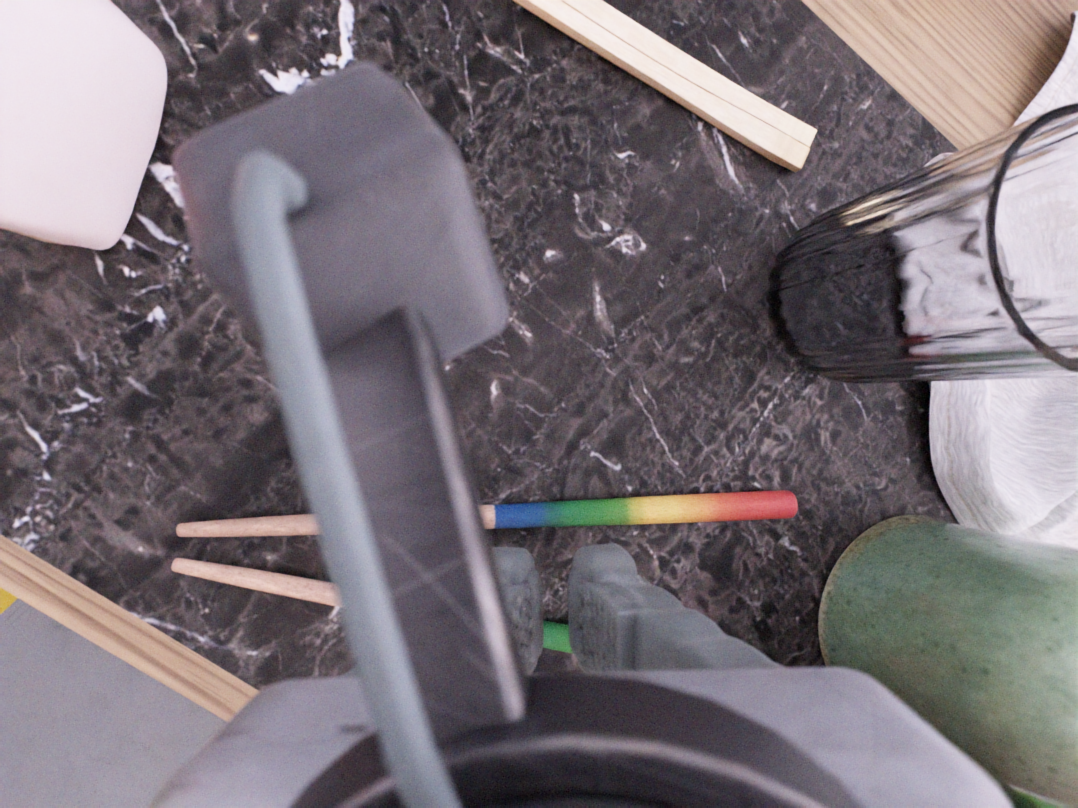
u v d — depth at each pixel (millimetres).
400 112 59
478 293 66
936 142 268
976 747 188
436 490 58
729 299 248
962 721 190
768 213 252
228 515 210
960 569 208
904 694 212
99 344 203
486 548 59
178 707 803
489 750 50
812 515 254
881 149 263
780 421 252
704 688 82
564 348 234
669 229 243
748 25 251
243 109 213
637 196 241
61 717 777
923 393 265
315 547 216
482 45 230
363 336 62
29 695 770
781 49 254
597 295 237
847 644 236
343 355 62
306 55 217
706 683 83
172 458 207
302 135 60
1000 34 279
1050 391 274
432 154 55
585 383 236
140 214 206
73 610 203
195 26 210
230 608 210
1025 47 281
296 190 51
